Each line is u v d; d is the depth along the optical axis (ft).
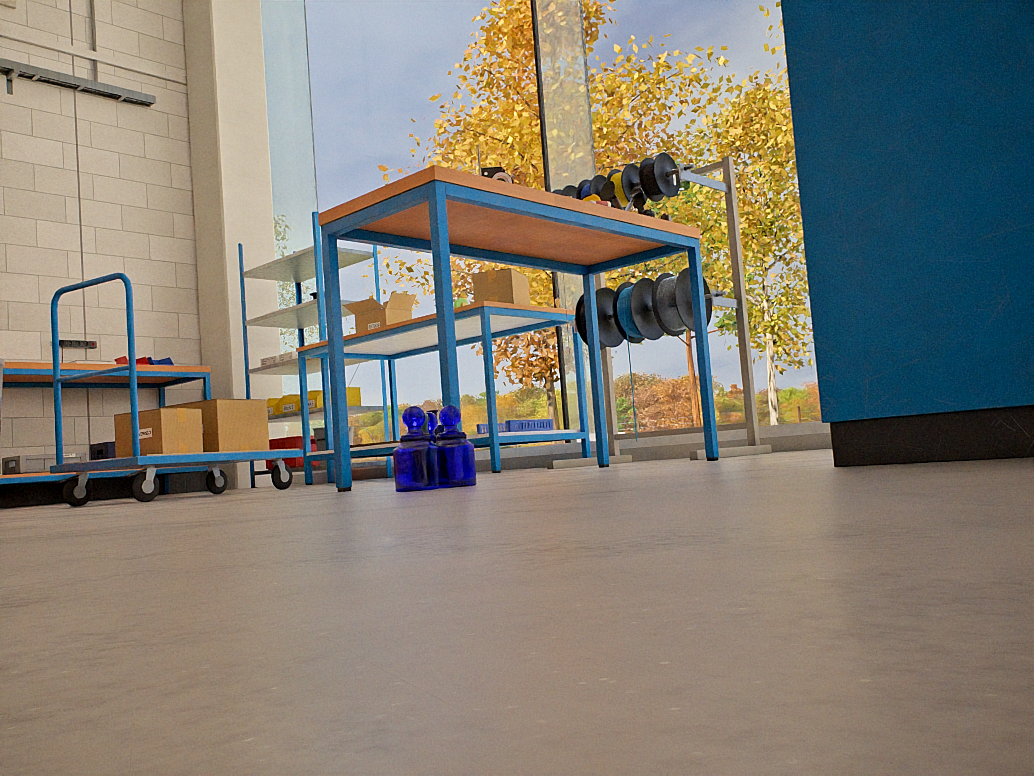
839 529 1.744
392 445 16.574
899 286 5.049
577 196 13.949
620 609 1.034
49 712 0.755
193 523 4.234
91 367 19.267
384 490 8.126
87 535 3.857
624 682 0.705
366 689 0.746
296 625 1.095
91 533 4.018
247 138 23.574
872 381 5.151
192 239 23.908
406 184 8.274
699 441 15.286
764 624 0.889
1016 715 0.559
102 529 4.356
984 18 4.759
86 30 22.514
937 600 0.950
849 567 1.232
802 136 5.447
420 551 1.935
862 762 0.497
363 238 9.478
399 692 0.727
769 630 0.859
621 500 3.385
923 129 4.965
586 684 0.708
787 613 0.937
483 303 14.902
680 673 0.720
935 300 4.917
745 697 0.639
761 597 1.045
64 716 0.737
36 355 20.867
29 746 0.657
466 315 15.217
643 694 0.667
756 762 0.509
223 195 22.902
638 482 5.206
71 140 21.956
